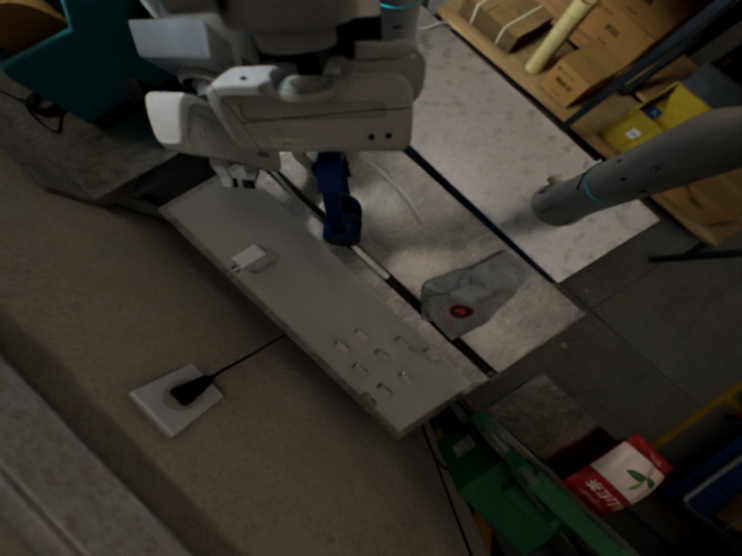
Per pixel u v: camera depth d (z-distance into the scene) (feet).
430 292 1.514
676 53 3.120
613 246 1.809
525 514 1.400
